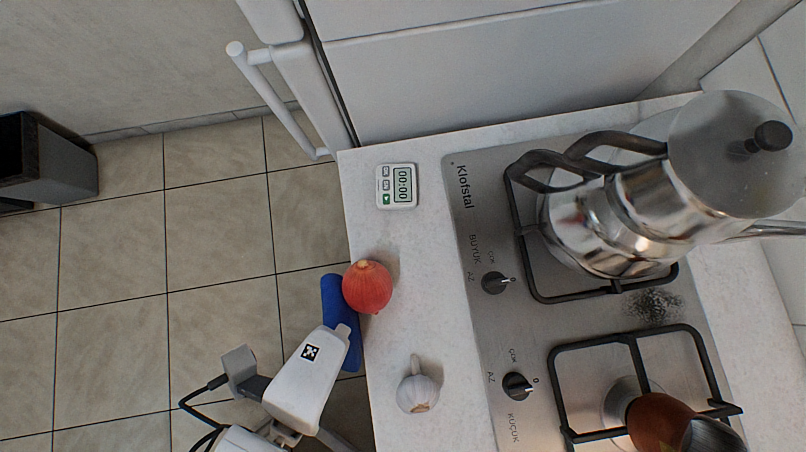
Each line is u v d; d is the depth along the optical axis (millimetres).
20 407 1336
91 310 1405
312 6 342
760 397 477
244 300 1403
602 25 442
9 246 1464
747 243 520
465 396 484
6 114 1231
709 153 259
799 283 475
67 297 1417
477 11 384
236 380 338
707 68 564
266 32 363
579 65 519
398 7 361
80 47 1063
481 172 537
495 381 476
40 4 915
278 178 1505
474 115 615
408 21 381
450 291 513
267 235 1456
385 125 596
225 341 1372
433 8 370
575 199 381
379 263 479
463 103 569
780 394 478
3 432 1319
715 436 377
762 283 508
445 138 562
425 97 533
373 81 473
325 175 1505
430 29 400
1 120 1238
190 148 1540
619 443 455
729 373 484
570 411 467
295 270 1426
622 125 549
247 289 1412
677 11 440
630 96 646
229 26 1081
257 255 1439
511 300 497
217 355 1362
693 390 469
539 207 457
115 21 999
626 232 353
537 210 465
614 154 332
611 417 461
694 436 415
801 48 428
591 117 565
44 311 1408
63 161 1357
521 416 467
